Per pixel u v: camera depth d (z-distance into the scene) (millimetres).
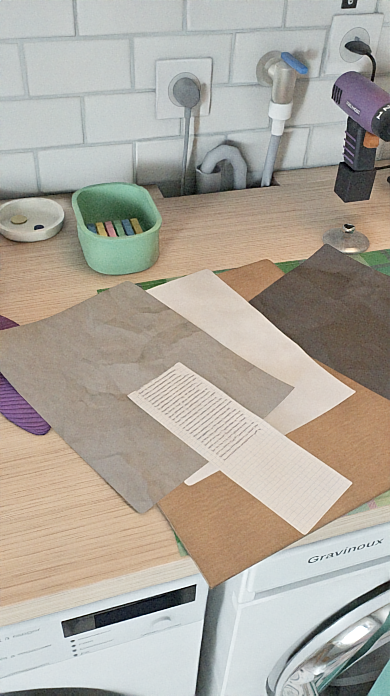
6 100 863
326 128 1043
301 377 690
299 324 758
